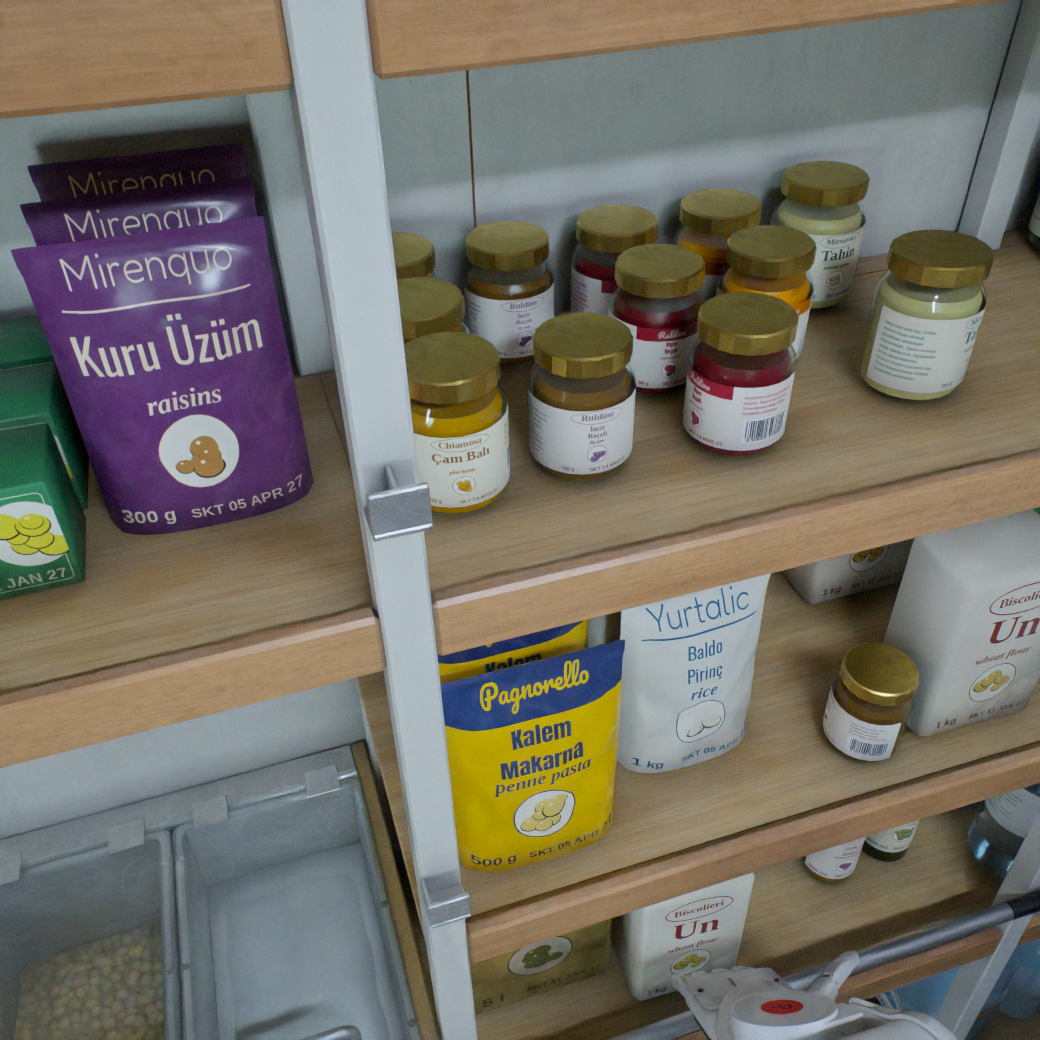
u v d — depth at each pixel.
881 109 0.865
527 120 0.773
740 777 0.922
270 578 0.614
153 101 0.362
